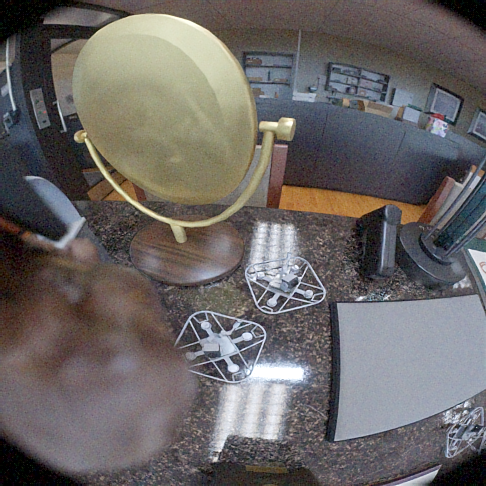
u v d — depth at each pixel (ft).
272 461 0.257
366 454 0.226
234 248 0.916
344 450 0.267
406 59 4.233
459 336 0.530
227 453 0.287
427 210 1.786
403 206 5.719
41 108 1.979
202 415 0.415
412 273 0.835
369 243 0.867
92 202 1.294
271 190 1.736
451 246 0.838
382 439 0.272
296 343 0.644
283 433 0.363
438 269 0.764
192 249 0.878
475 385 0.305
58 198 0.840
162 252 0.863
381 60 4.863
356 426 0.329
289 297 0.778
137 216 1.158
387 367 0.497
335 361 0.555
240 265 0.911
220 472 0.178
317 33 4.263
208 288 0.815
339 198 5.729
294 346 0.635
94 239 0.999
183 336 0.650
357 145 4.457
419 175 4.736
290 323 0.707
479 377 0.328
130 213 1.182
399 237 0.939
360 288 0.823
